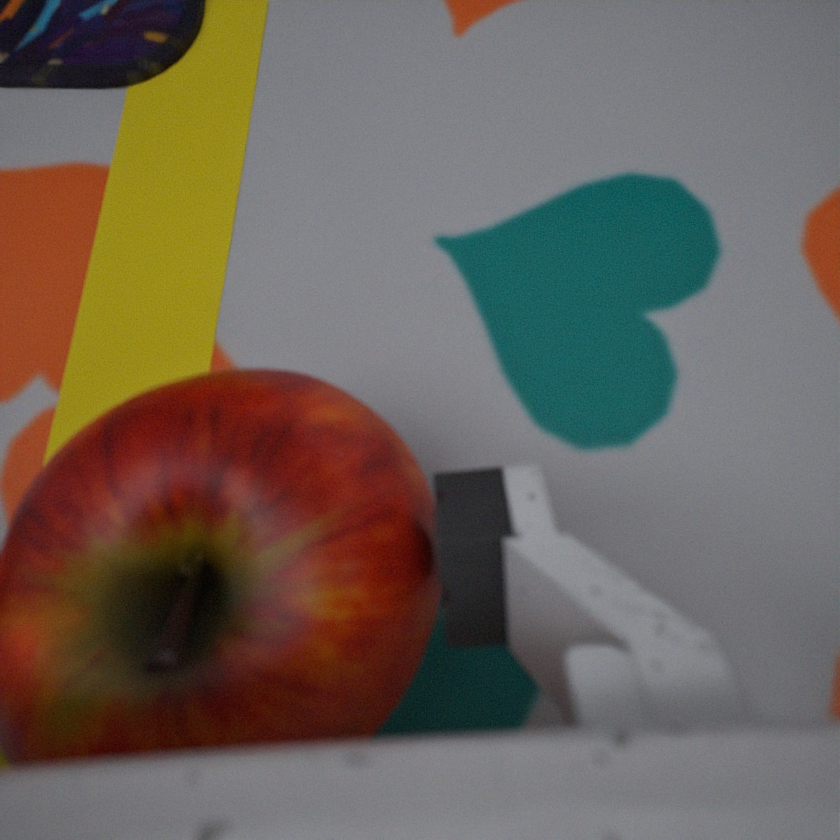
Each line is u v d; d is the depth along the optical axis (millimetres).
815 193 158
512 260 157
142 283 158
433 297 155
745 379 147
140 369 153
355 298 156
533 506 83
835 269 153
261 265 159
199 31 177
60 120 172
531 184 162
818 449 142
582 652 62
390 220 161
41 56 173
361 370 151
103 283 159
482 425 146
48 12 177
